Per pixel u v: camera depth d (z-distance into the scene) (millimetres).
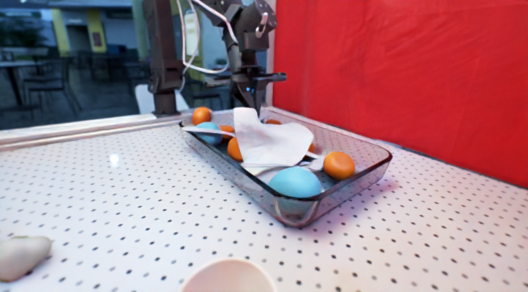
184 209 331
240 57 448
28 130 529
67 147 520
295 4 790
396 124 586
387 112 596
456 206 355
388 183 413
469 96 455
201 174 425
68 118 3553
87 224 298
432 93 513
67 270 236
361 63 622
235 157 441
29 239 229
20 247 218
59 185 378
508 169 428
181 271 239
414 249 274
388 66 573
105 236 280
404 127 572
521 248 280
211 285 197
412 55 531
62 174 411
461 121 472
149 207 333
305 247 272
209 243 274
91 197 351
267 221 312
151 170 433
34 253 225
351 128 681
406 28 531
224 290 203
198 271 186
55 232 283
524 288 232
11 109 3867
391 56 564
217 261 195
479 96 443
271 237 286
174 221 307
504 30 403
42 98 4819
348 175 379
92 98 4957
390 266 251
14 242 219
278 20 863
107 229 290
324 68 724
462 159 480
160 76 617
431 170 465
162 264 246
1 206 326
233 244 274
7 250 212
